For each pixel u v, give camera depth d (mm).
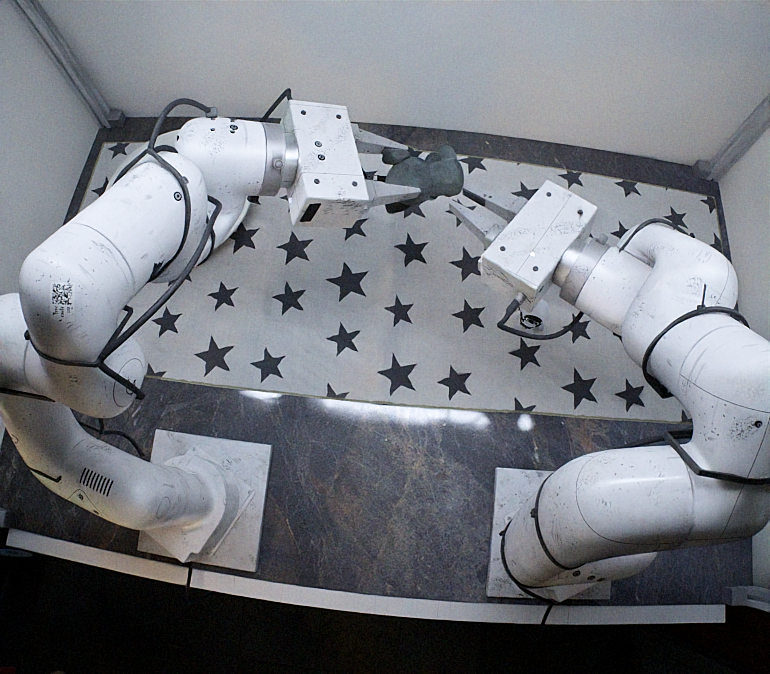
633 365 864
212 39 818
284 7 750
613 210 955
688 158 973
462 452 822
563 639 1511
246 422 834
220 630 1516
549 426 835
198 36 811
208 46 833
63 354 350
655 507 328
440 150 650
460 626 1529
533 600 753
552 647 1504
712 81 776
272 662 1489
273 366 861
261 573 764
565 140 990
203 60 866
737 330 343
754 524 331
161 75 903
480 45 793
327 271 912
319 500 799
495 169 978
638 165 990
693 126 885
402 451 823
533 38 763
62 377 370
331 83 912
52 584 1540
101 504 514
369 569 768
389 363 854
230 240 922
